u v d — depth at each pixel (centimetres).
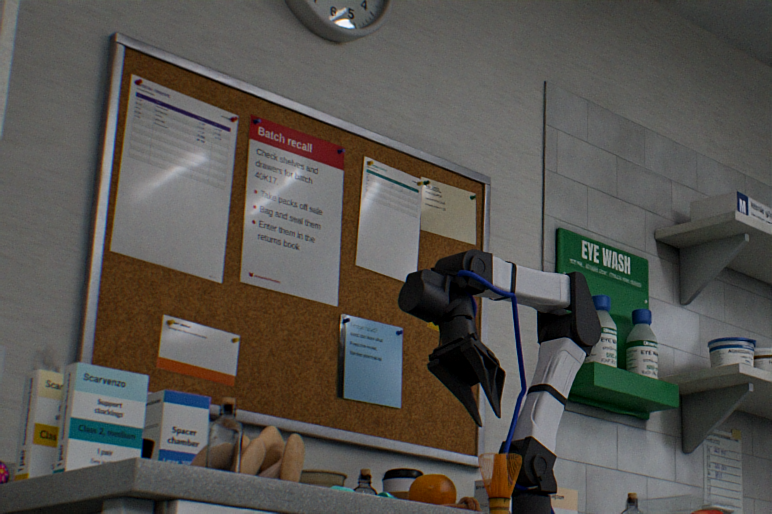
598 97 358.8
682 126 383.3
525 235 329.1
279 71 284.6
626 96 367.5
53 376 198.4
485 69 329.7
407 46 312.4
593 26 362.8
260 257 271.0
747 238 360.7
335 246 285.1
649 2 382.8
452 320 247.4
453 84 320.9
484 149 324.4
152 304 252.1
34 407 195.7
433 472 294.7
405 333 294.7
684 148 380.8
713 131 393.7
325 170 286.9
